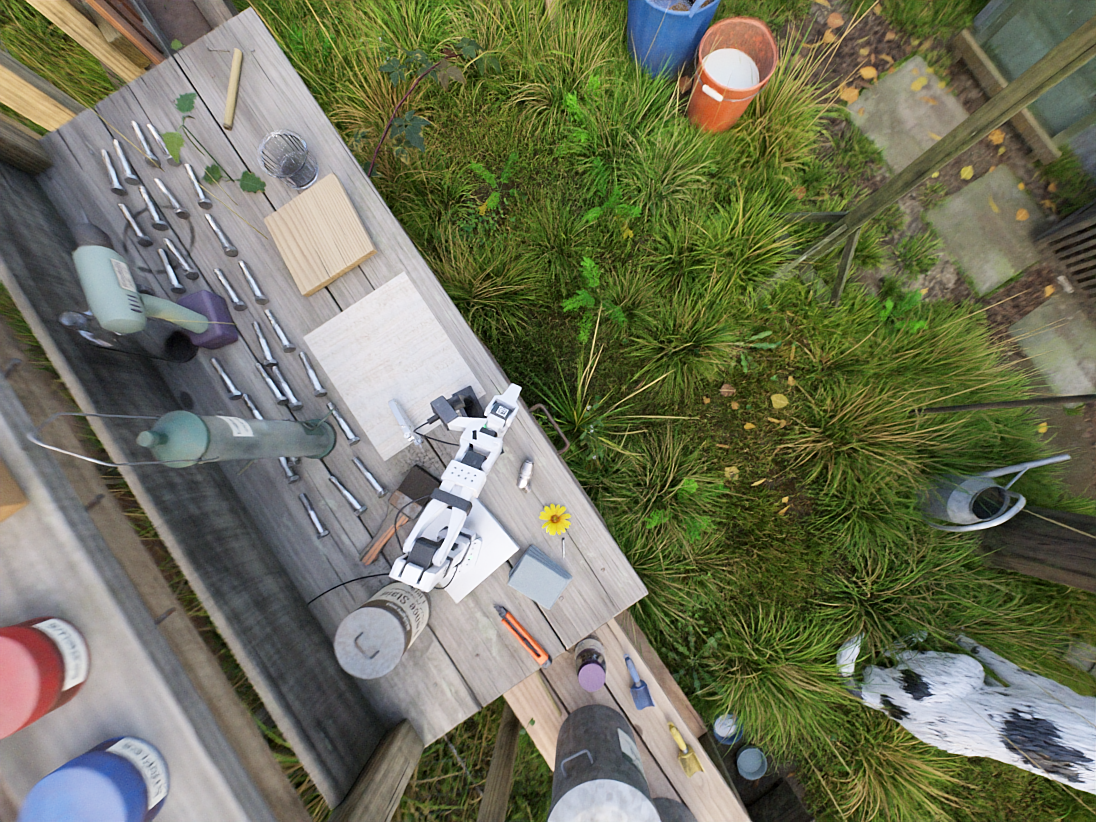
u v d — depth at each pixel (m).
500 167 1.579
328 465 0.710
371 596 0.699
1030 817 1.453
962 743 1.195
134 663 0.342
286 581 0.689
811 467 1.516
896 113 1.586
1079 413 1.517
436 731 0.688
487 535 0.687
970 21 1.593
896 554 1.463
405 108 1.526
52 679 0.316
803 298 1.511
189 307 0.679
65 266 0.677
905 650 1.427
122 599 0.352
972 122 0.843
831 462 1.472
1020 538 1.326
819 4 1.611
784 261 1.441
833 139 1.584
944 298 1.552
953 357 1.482
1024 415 1.513
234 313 0.724
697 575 1.436
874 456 1.461
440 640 0.696
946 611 1.430
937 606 1.405
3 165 0.689
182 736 0.339
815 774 1.466
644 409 1.531
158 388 0.695
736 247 1.517
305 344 0.721
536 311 1.545
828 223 1.568
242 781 0.349
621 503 1.401
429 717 0.689
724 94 1.360
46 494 0.350
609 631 1.046
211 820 0.335
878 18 1.608
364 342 0.720
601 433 1.435
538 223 1.535
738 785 1.467
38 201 0.709
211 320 0.678
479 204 1.536
